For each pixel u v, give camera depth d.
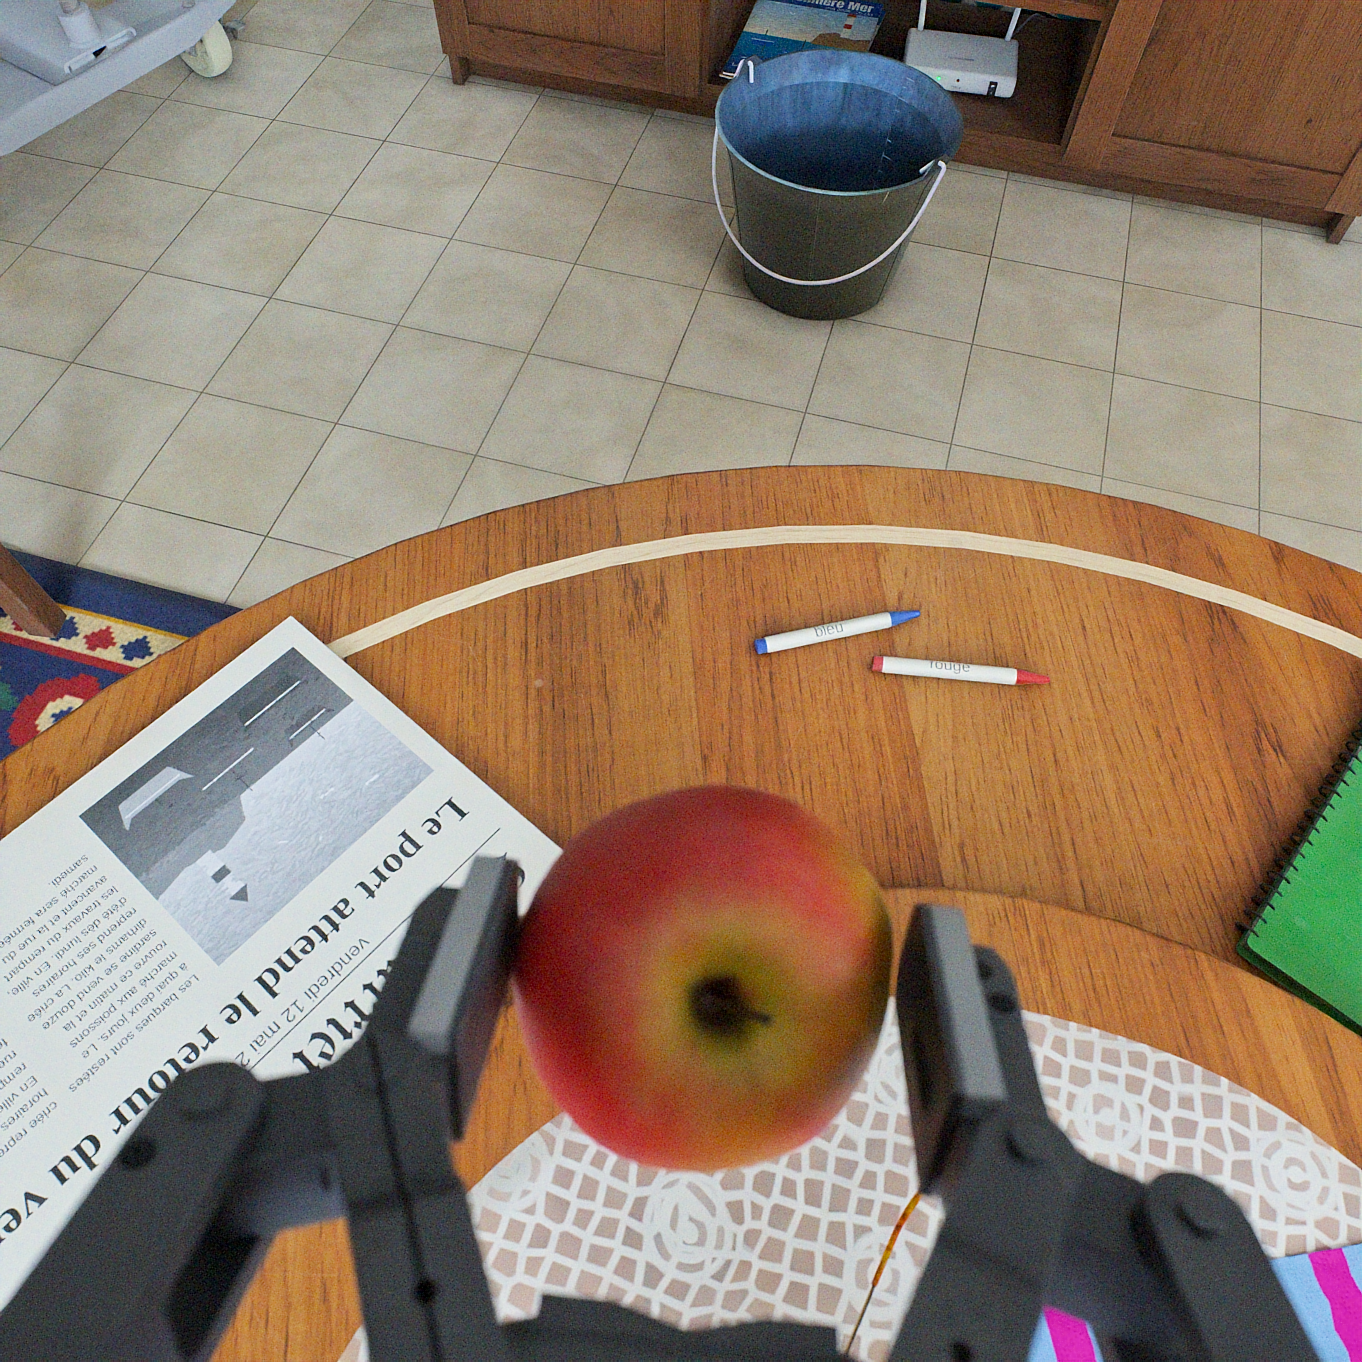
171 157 1.674
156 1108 0.118
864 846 0.497
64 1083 0.433
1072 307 1.523
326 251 1.563
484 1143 0.401
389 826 0.492
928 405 1.420
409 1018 0.138
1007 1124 0.126
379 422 1.390
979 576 0.578
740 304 1.517
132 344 1.458
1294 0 1.344
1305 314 1.523
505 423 1.392
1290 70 1.412
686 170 1.675
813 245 1.366
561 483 1.341
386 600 0.564
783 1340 0.104
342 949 0.462
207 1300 0.119
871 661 0.549
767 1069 0.148
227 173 1.655
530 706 0.532
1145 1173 0.399
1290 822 0.506
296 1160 0.120
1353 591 0.576
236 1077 0.122
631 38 1.624
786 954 0.147
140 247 1.562
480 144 1.703
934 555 0.585
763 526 0.594
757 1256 0.383
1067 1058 0.420
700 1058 0.148
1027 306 1.523
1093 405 1.424
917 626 0.561
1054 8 1.438
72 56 1.463
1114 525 0.597
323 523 1.303
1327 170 1.506
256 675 0.533
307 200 1.624
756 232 1.405
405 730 0.518
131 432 1.375
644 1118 0.147
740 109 1.415
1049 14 1.780
